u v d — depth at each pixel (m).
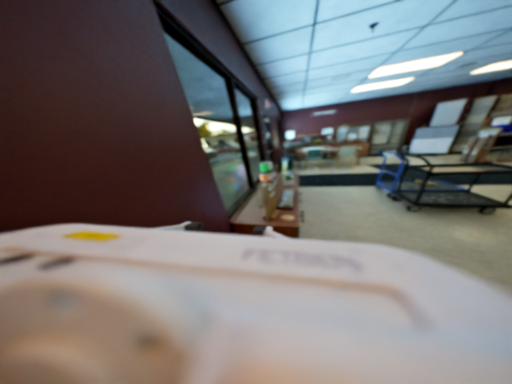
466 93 4.871
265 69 2.492
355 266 0.055
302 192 2.957
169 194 0.754
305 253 0.065
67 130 0.426
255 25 1.527
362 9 1.453
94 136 0.482
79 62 0.454
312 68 2.620
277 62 2.302
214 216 1.144
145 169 0.640
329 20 1.552
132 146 0.592
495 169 1.608
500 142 3.517
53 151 0.400
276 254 0.064
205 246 0.070
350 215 1.976
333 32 1.743
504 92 4.619
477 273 1.072
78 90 0.450
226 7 1.295
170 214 0.756
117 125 0.545
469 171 1.535
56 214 0.402
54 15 0.410
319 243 0.077
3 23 0.337
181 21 0.874
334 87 3.807
